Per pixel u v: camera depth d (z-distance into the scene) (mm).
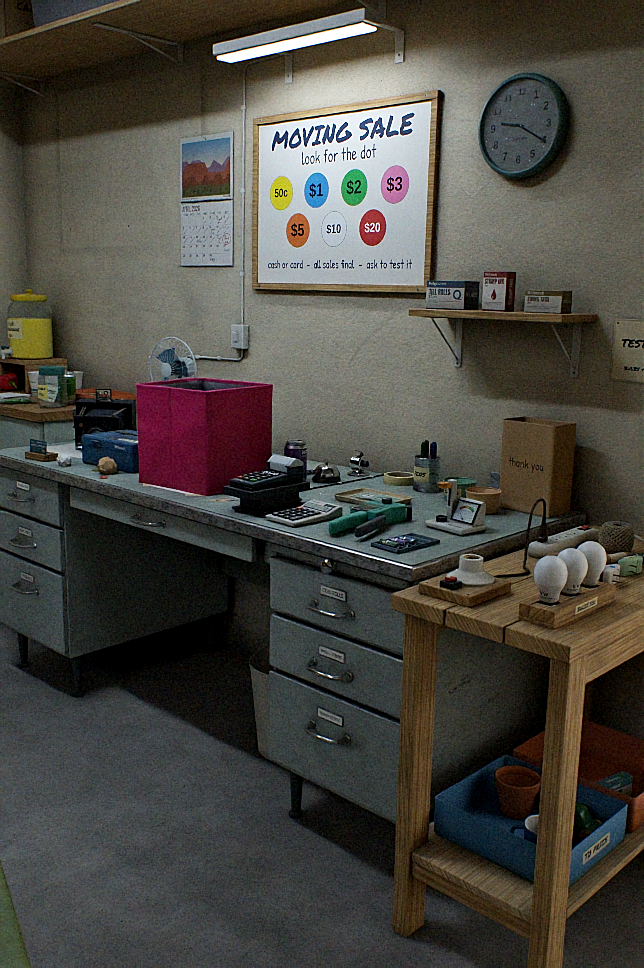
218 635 3583
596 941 1962
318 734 2154
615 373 2336
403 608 1800
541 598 1676
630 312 2294
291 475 2400
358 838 2312
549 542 2084
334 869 2186
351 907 2054
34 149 4001
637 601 1800
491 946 1940
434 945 1940
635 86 2212
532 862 1817
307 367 3069
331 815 2410
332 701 2164
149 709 2989
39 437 3365
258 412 2642
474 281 2504
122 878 2138
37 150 3986
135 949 1911
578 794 2037
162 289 3533
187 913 2023
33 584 3053
